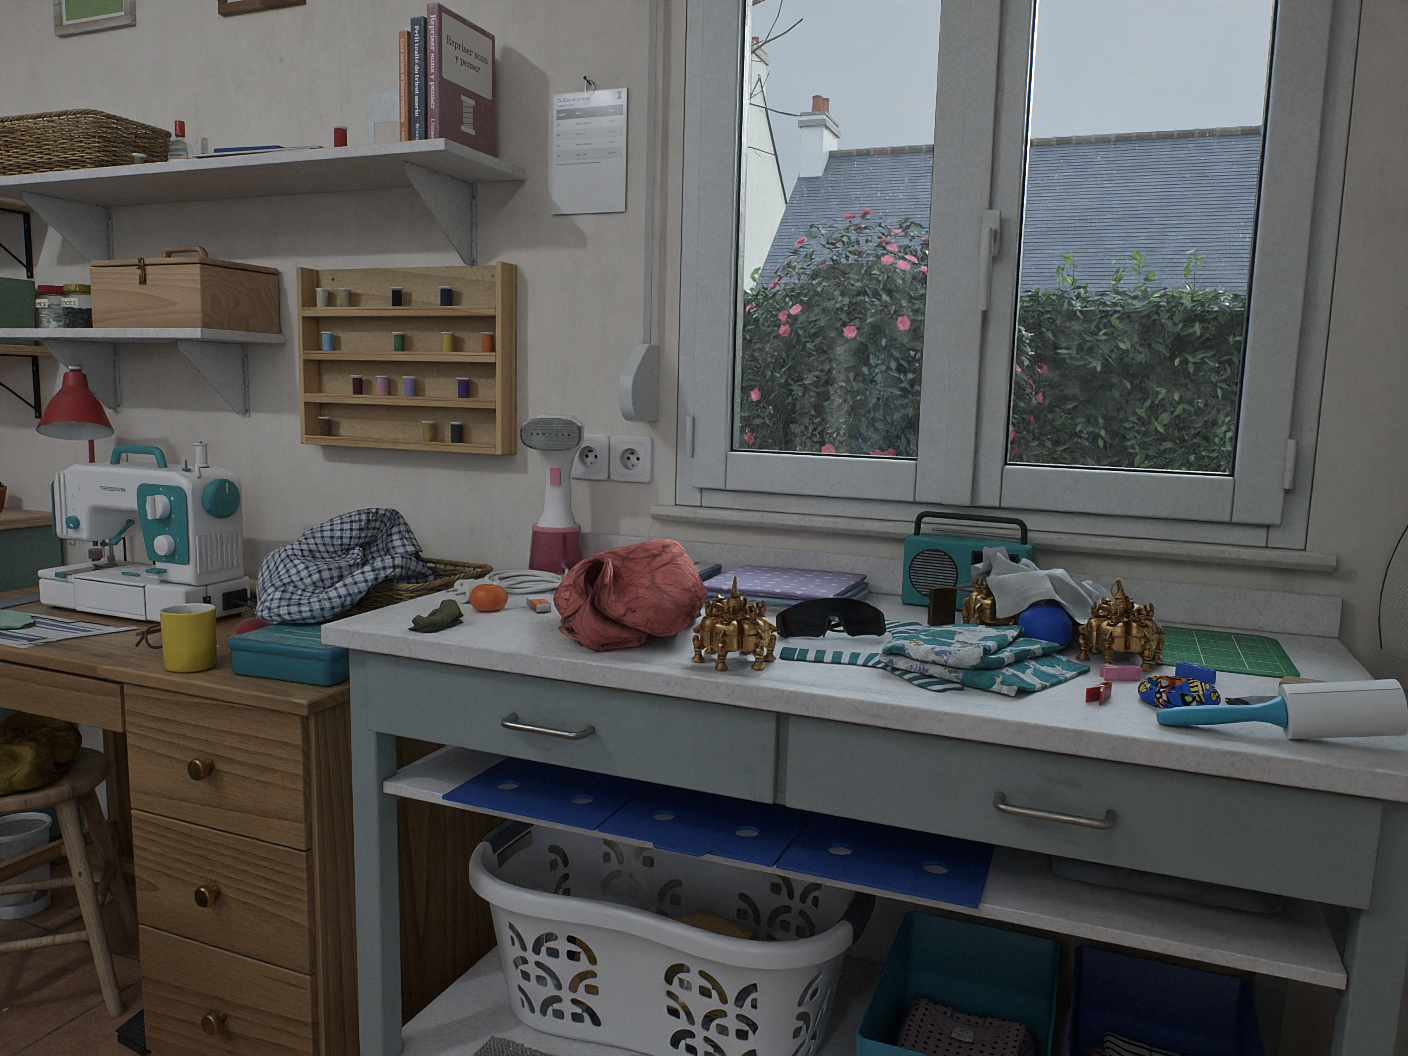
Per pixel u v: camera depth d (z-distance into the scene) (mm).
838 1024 1609
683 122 1746
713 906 1756
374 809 1418
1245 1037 1413
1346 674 1257
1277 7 1407
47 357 2400
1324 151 1404
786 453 1752
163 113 2176
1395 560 1280
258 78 2071
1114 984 1524
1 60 2342
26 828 2342
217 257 2167
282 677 1550
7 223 2397
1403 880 956
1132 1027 1520
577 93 1807
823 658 1256
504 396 1892
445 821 1823
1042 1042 1566
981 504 1619
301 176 1881
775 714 1162
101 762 2000
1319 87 1382
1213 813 1000
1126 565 1565
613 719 1242
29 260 2377
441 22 1682
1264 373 1449
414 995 1775
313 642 1560
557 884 1951
